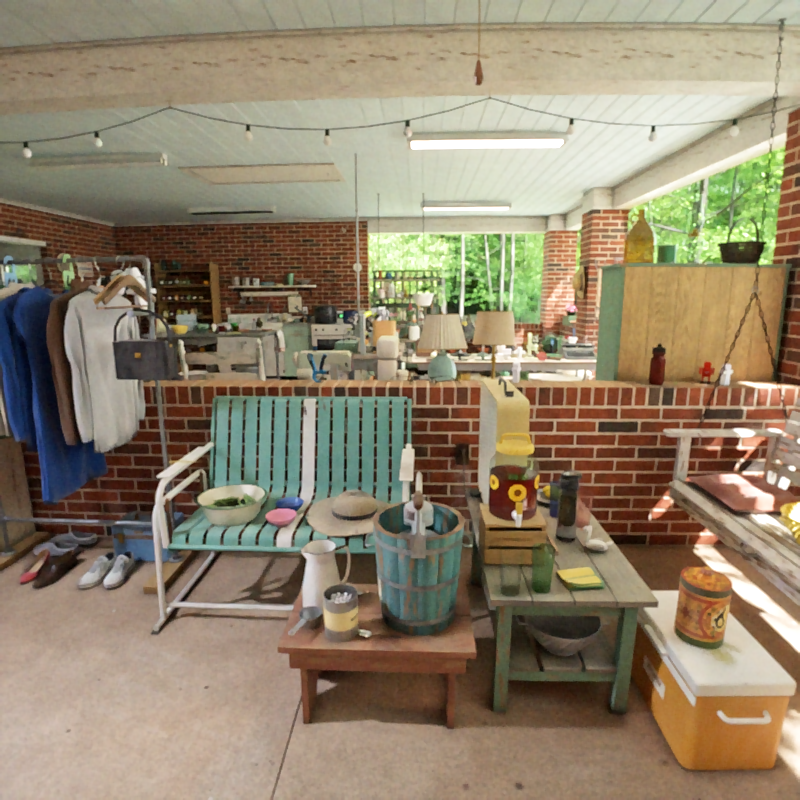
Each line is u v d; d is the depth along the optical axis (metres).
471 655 1.492
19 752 1.464
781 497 2.115
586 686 1.737
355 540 1.994
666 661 1.520
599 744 1.503
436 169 4.940
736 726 1.367
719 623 1.460
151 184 5.423
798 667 1.791
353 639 1.549
